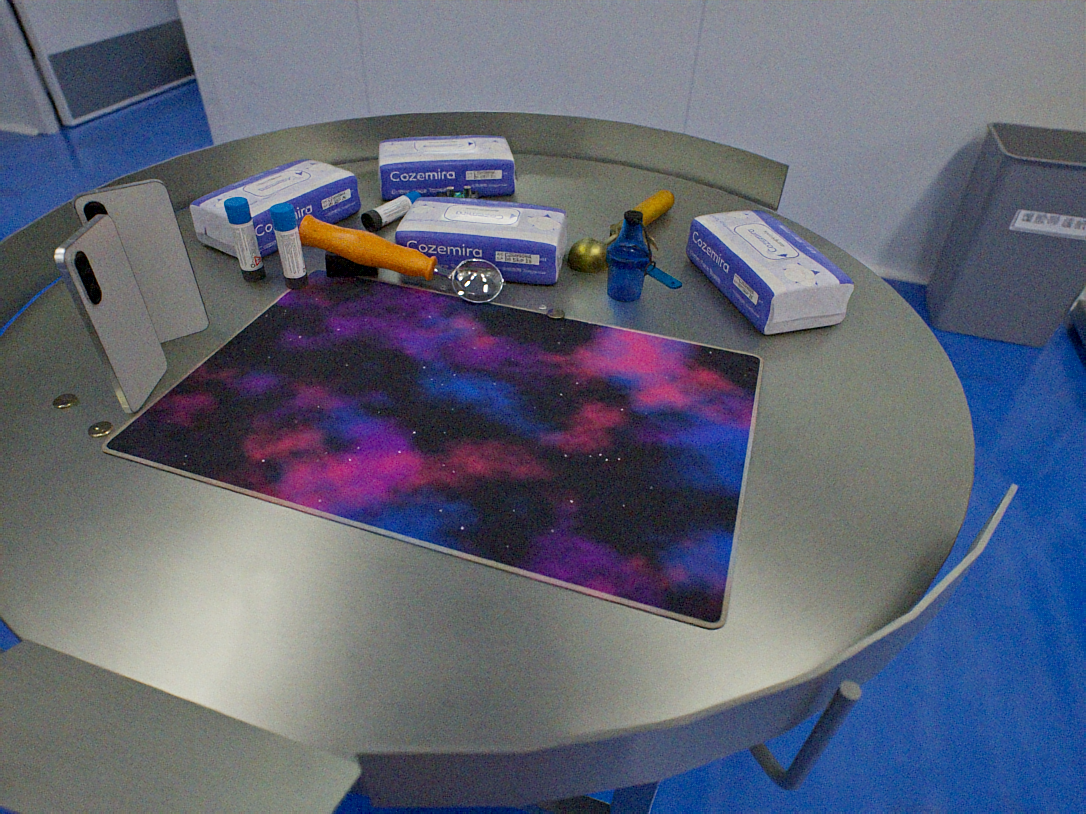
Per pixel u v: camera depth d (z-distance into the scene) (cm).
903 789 105.8
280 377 67.0
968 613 130.5
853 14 192.3
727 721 37.6
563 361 70.3
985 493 154.9
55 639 45.2
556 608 48.3
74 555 50.4
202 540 51.8
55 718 38.7
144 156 294.2
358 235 77.5
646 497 56.4
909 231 222.5
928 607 42.9
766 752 49.0
